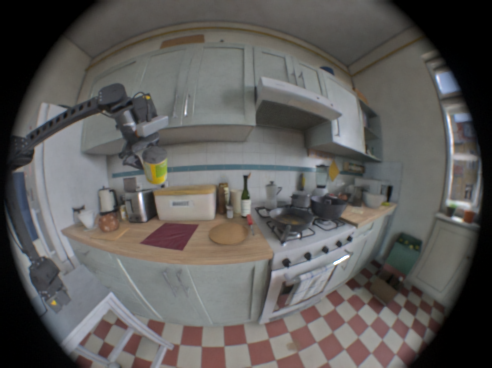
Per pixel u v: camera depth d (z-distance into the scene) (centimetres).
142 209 50.9
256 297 45.5
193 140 75.4
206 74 44.0
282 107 54.9
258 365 24.1
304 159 98.6
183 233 47.2
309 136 88.2
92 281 14.8
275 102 51.2
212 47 39.1
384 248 76.7
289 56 46.5
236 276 40.9
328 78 54.5
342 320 40.1
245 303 46.5
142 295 35.9
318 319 49.7
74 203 30.0
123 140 45.2
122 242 31.2
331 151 94.4
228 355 31.2
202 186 73.3
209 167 86.2
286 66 48.6
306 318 53.9
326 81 54.1
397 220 65.4
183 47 34.8
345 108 61.7
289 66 48.5
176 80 41.5
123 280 31.7
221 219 65.8
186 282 37.0
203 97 47.1
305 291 39.2
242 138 77.9
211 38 58.0
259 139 88.6
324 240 42.7
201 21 46.0
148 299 37.0
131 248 29.8
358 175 118.9
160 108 43.8
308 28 47.7
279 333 46.3
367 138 97.3
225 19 48.2
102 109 12.3
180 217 60.3
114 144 45.7
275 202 78.7
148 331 21.7
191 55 38.0
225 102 49.7
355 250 58.5
